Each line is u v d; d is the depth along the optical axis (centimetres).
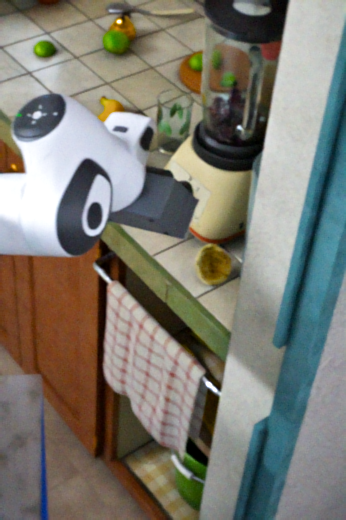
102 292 169.0
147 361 154.2
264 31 123.0
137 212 115.0
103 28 191.9
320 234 93.0
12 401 141.7
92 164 102.0
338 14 82.5
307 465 126.0
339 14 82.4
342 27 82.7
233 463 134.8
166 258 143.0
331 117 83.1
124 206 112.7
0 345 243.8
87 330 179.4
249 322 115.6
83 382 192.6
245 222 144.6
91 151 103.0
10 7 195.1
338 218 89.8
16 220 101.3
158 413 157.6
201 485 190.7
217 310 135.8
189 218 119.2
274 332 105.1
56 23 191.8
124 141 111.8
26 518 127.5
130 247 145.2
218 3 127.3
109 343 164.2
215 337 134.6
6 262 201.5
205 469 184.3
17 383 144.3
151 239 145.9
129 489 201.8
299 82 90.3
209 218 141.5
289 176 97.4
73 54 183.7
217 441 136.2
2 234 103.0
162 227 117.0
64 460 219.6
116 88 176.1
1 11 193.6
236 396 126.0
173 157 147.1
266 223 104.2
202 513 151.2
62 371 200.7
